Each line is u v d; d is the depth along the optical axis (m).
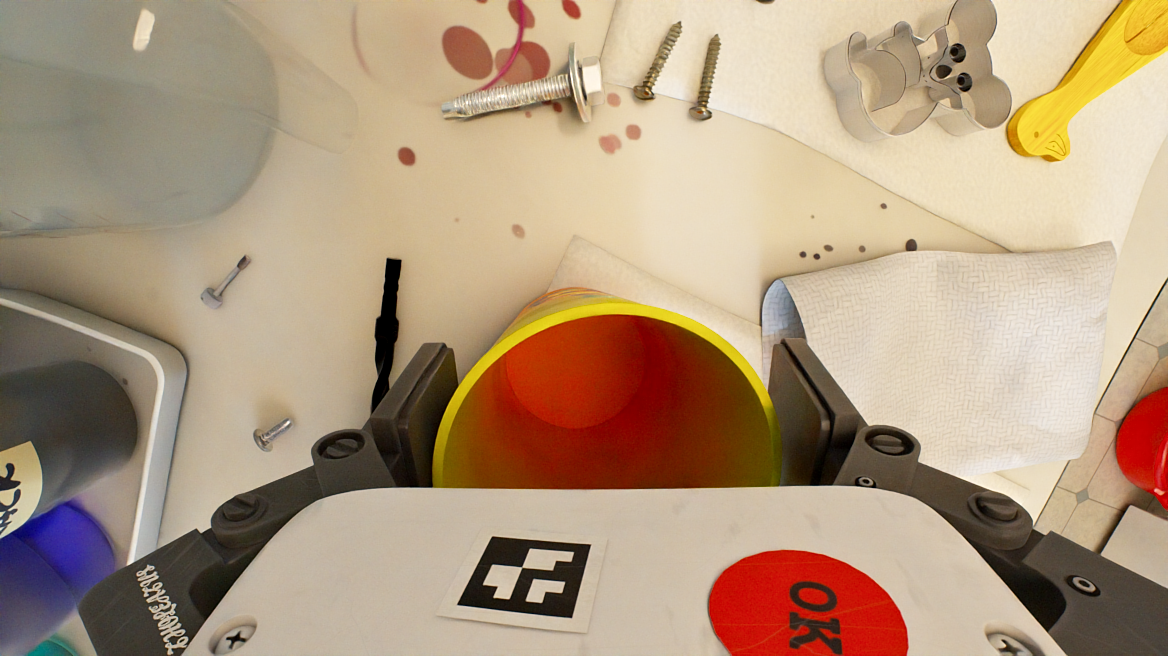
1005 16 0.233
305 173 0.226
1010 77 0.239
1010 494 0.282
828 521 0.068
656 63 0.222
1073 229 0.256
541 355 0.244
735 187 0.241
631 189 0.238
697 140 0.236
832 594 0.055
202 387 0.239
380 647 0.050
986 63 0.217
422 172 0.230
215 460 0.246
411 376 0.122
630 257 0.243
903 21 0.209
